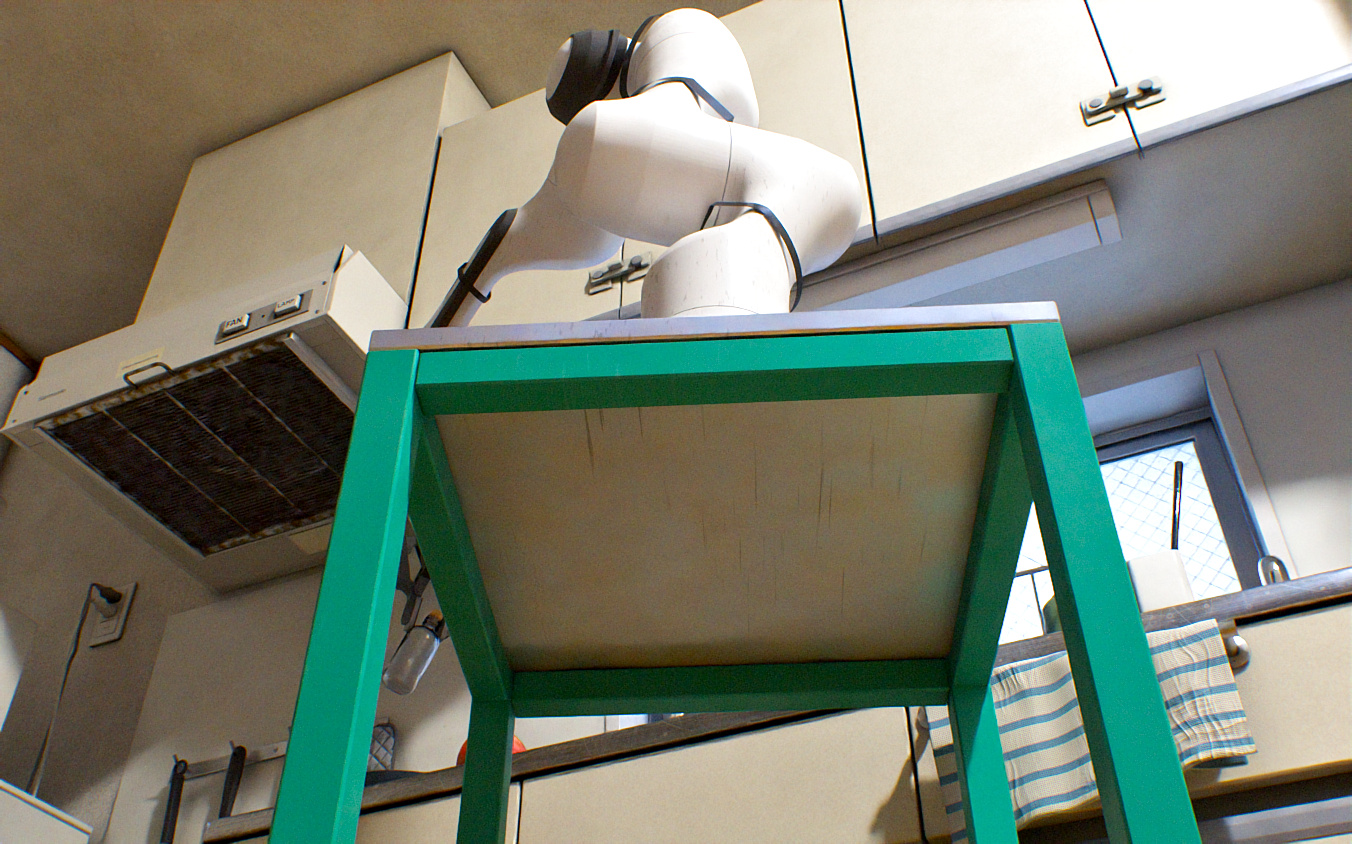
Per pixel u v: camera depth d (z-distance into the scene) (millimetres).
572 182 1047
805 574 903
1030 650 1067
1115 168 1621
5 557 2723
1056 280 1762
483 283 1496
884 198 1716
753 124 1189
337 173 2377
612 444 798
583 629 955
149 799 2119
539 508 846
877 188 1734
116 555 2563
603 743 1188
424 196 2204
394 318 1993
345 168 2376
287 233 2323
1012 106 1719
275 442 2024
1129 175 1629
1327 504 1580
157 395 1939
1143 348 1829
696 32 1221
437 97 2390
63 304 2974
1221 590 1677
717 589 917
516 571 900
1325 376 1684
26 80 2527
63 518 2719
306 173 2427
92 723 2294
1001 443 757
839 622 949
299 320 1847
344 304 1874
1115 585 608
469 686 962
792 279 1030
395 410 705
